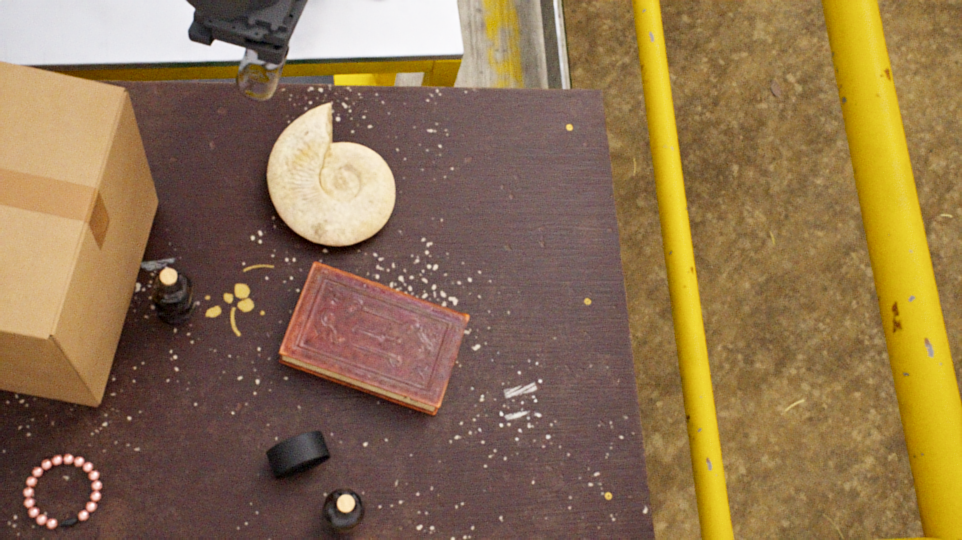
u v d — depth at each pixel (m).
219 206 1.252
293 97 1.309
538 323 1.268
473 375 1.236
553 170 1.333
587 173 1.339
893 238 1.007
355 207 1.237
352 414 1.201
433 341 1.205
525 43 2.317
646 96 1.639
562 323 1.273
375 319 1.202
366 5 1.383
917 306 0.985
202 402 1.180
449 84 1.451
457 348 1.206
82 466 1.140
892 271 1.001
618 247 1.315
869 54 1.062
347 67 1.382
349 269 1.253
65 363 0.995
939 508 0.937
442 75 1.427
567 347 1.265
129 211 1.107
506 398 1.234
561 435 1.231
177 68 1.336
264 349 1.208
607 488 1.220
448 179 1.307
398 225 1.279
